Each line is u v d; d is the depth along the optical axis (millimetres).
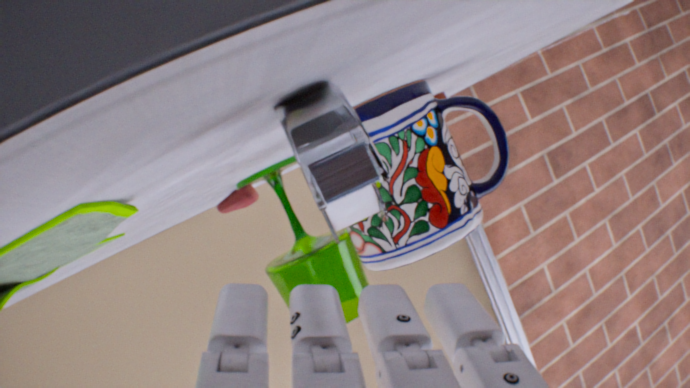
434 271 850
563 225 1021
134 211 196
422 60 200
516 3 155
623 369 1052
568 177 1032
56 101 66
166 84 80
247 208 780
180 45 71
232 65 88
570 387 1007
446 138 274
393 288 133
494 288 844
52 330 691
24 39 65
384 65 170
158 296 737
